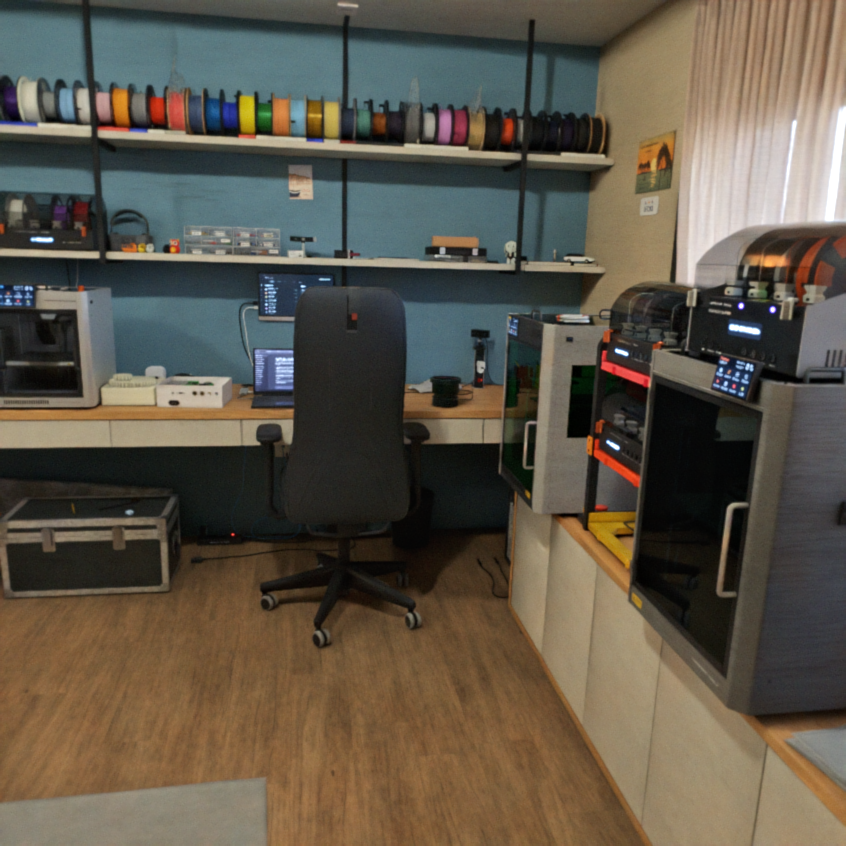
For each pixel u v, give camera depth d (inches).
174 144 123.98
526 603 111.70
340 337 98.29
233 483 146.23
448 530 154.77
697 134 96.80
